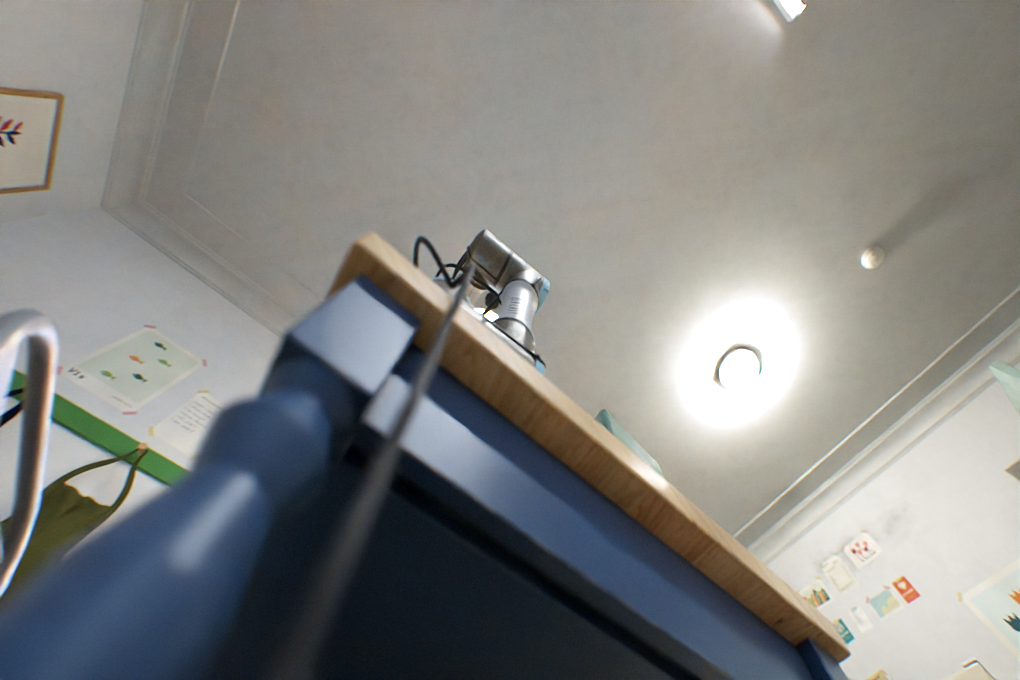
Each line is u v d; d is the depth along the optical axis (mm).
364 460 274
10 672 94
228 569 142
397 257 348
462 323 350
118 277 1968
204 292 2271
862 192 2187
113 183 2134
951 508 2382
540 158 2140
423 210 2249
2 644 98
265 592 311
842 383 2636
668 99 2029
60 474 1349
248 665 347
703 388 2662
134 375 1718
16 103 1574
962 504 2350
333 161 2158
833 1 1870
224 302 2323
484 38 1941
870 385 2639
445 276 386
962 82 1987
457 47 1956
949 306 2427
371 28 1931
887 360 2568
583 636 327
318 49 1966
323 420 216
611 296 2428
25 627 101
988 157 2113
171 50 1958
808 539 2972
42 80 1622
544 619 319
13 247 1723
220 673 352
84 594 110
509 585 304
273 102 2055
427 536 286
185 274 2262
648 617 320
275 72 2005
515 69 1988
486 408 362
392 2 1891
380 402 270
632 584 336
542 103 2043
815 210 2225
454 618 320
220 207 2256
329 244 2328
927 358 2560
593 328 2508
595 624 325
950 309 2434
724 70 1979
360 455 274
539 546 289
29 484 482
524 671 345
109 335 1757
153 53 1944
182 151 2148
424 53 1967
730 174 2160
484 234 719
